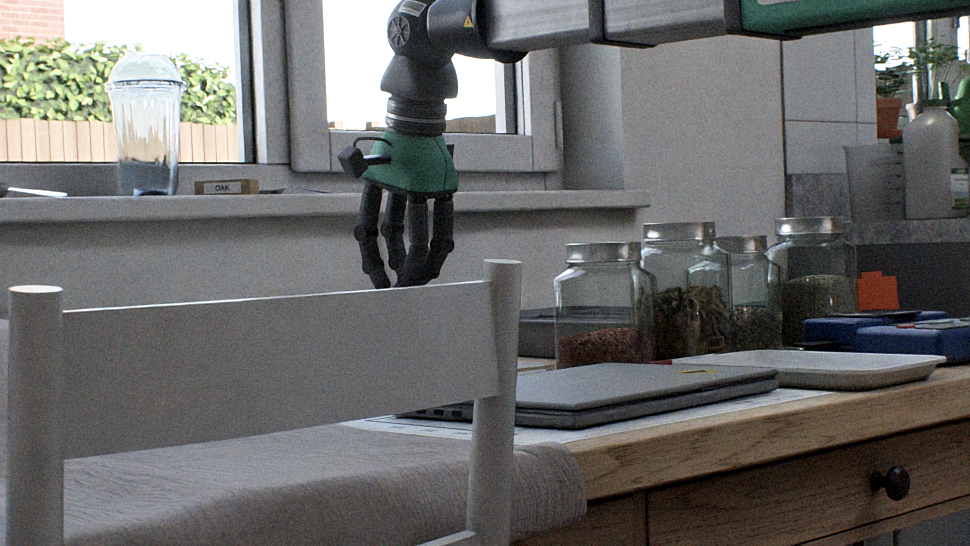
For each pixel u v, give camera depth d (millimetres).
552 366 1668
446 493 1059
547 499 1119
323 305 879
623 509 1264
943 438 1620
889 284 2580
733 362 1716
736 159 2802
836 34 3016
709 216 2745
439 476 1065
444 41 1414
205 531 925
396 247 1551
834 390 1510
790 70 2908
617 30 1274
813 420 1388
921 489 1589
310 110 2269
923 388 1520
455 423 1358
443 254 1514
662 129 2656
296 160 2256
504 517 1019
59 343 768
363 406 900
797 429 1370
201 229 2002
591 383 1432
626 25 1267
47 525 771
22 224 1828
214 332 827
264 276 2071
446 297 960
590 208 2482
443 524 1050
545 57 2618
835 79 3013
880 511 1534
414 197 1470
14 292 758
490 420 1008
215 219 2017
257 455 1203
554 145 2632
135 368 800
